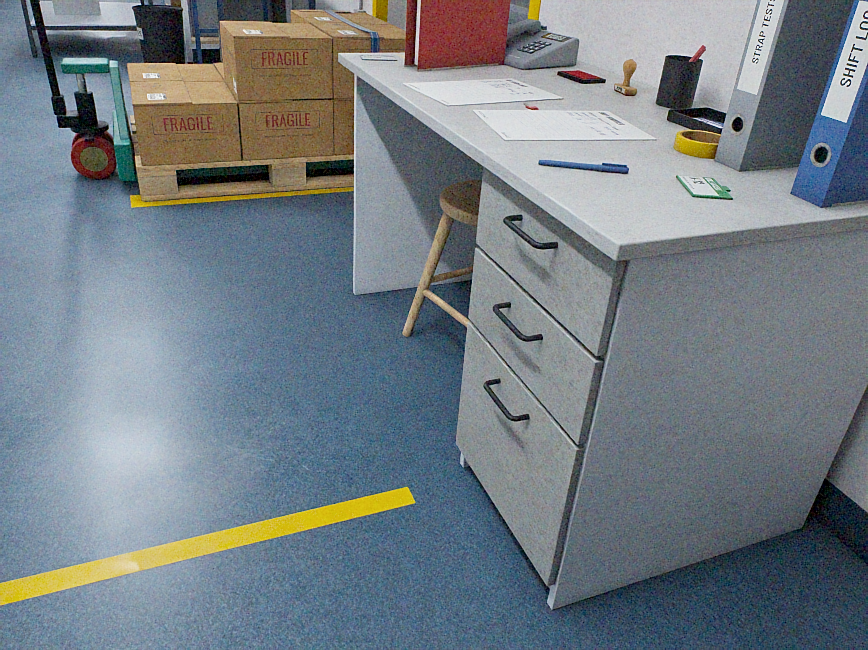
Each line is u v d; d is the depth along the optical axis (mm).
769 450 1265
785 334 1110
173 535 1347
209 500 1431
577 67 1913
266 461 1542
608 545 1218
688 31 1640
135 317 2033
